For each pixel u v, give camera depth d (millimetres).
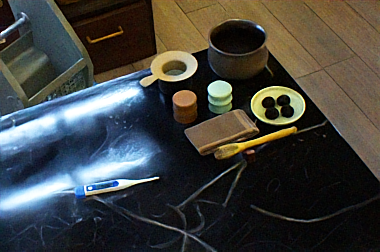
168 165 1155
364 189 1048
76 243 1067
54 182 1167
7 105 1831
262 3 2818
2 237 1097
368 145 2176
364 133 2216
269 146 1149
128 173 1156
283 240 1007
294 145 1141
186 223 1062
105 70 2632
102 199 1124
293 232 1014
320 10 2726
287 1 2802
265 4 2809
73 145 1224
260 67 1235
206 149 1151
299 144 1140
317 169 1095
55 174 1180
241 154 1144
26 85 1951
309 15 2714
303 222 1024
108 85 1326
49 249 1066
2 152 1238
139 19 2536
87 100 1304
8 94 1787
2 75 1747
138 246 1045
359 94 2350
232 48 1317
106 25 2508
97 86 1329
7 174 1197
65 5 2526
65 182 1164
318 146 1130
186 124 1218
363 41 2549
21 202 1146
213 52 1249
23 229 1103
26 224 1110
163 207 1092
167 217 1076
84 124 1258
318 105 2346
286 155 1128
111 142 1215
